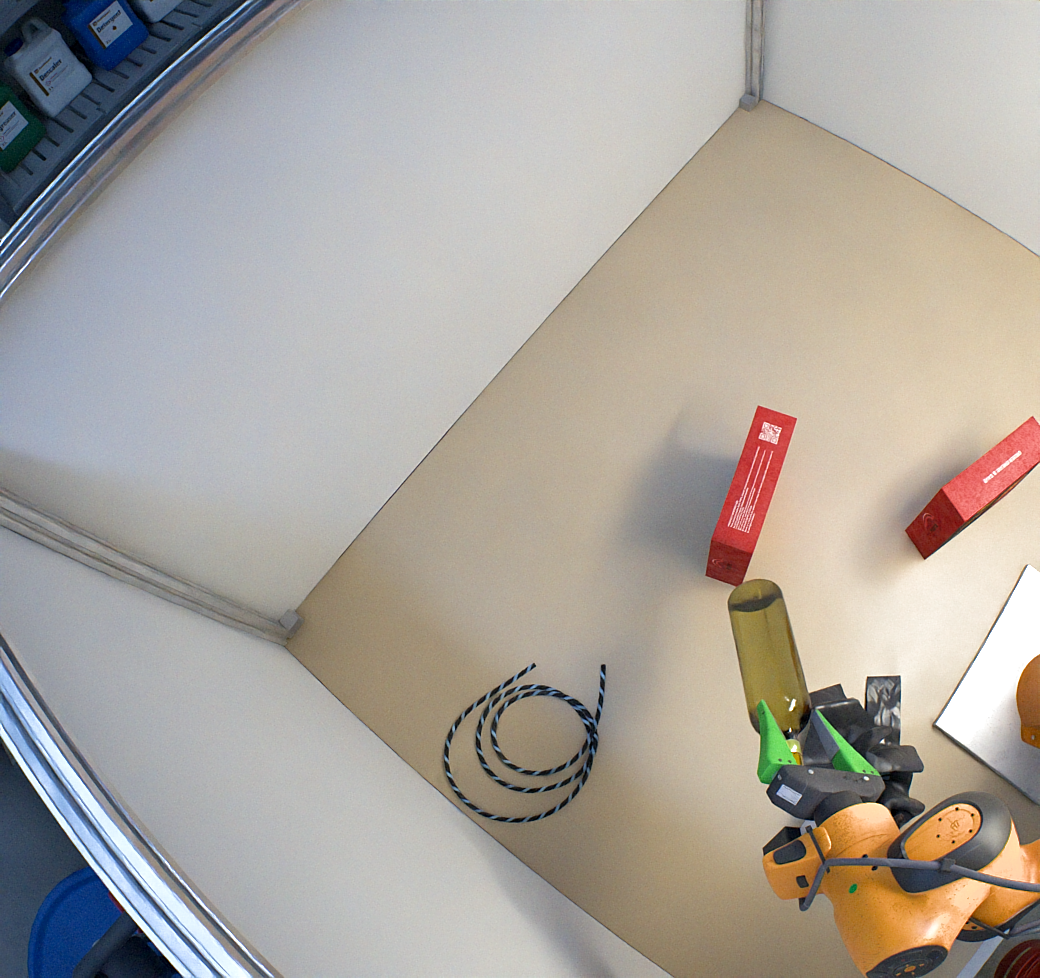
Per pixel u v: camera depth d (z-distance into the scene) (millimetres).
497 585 1350
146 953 866
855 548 1247
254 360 966
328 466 1232
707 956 1066
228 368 937
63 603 713
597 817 1185
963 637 1154
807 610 1230
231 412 987
